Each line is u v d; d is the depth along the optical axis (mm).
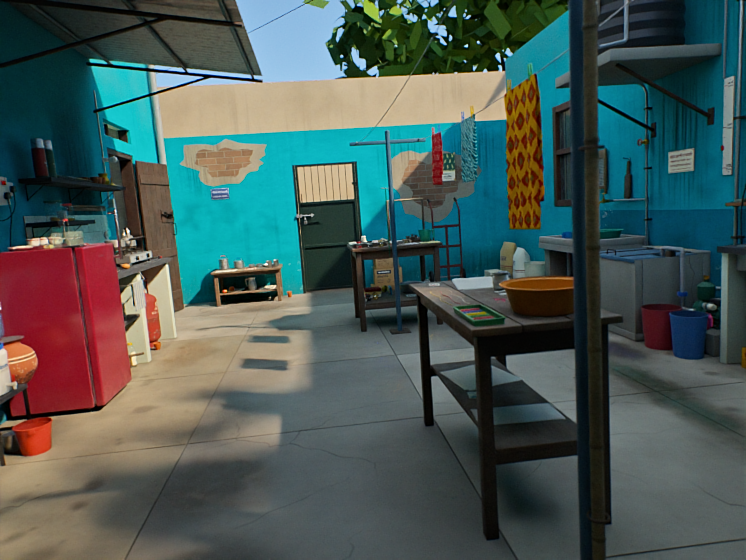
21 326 3246
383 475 2316
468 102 9276
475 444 2549
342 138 7453
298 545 1874
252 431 2890
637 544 1758
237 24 3687
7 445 2841
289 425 2935
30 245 3441
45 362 3287
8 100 3674
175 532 2008
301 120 9000
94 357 3316
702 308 3853
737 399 2871
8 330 3241
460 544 1817
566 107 6047
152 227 6404
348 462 2458
